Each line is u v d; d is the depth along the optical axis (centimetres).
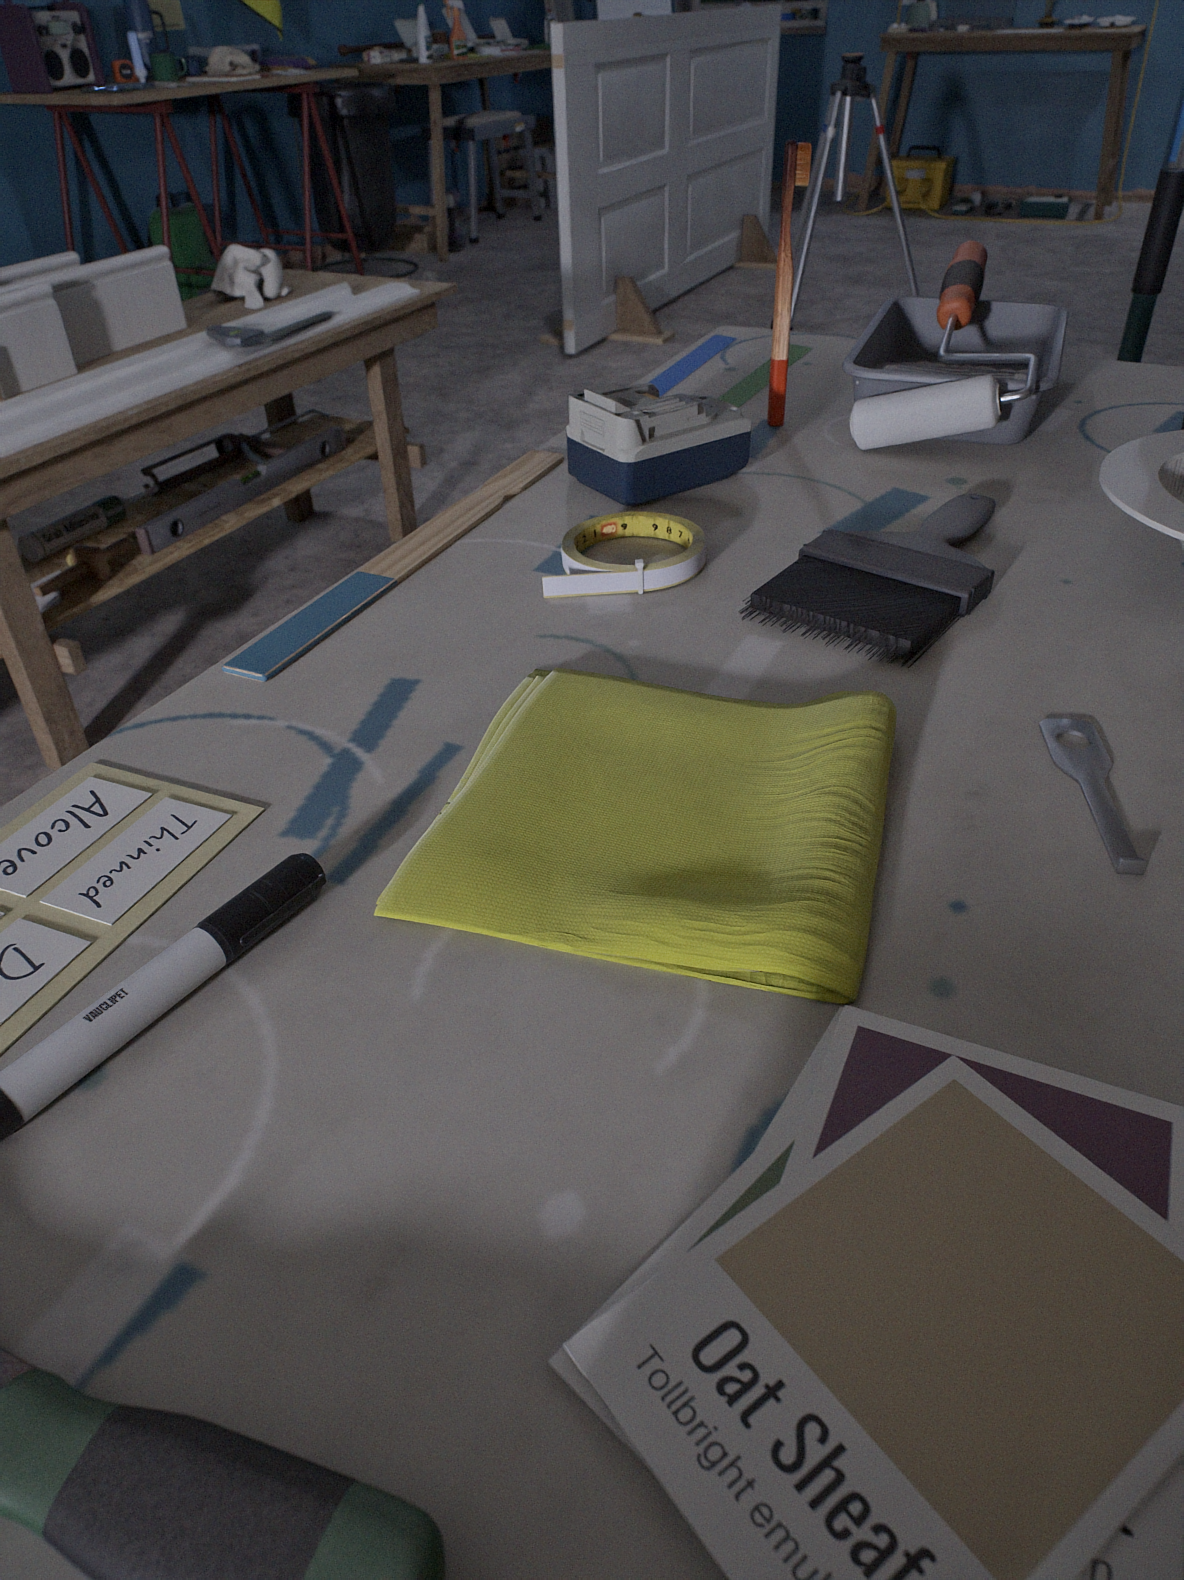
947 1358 26.5
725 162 449.6
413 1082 34.4
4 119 366.7
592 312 376.3
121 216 415.4
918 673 53.7
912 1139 31.5
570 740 48.4
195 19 424.1
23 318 176.3
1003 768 47.1
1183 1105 32.9
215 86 365.0
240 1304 28.7
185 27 420.9
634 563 64.7
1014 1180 30.3
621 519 67.0
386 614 60.2
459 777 47.6
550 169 615.0
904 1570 23.0
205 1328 28.2
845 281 459.7
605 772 46.6
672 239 420.6
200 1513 23.1
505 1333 27.9
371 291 225.0
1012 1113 32.1
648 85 374.1
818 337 104.3
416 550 66.0
